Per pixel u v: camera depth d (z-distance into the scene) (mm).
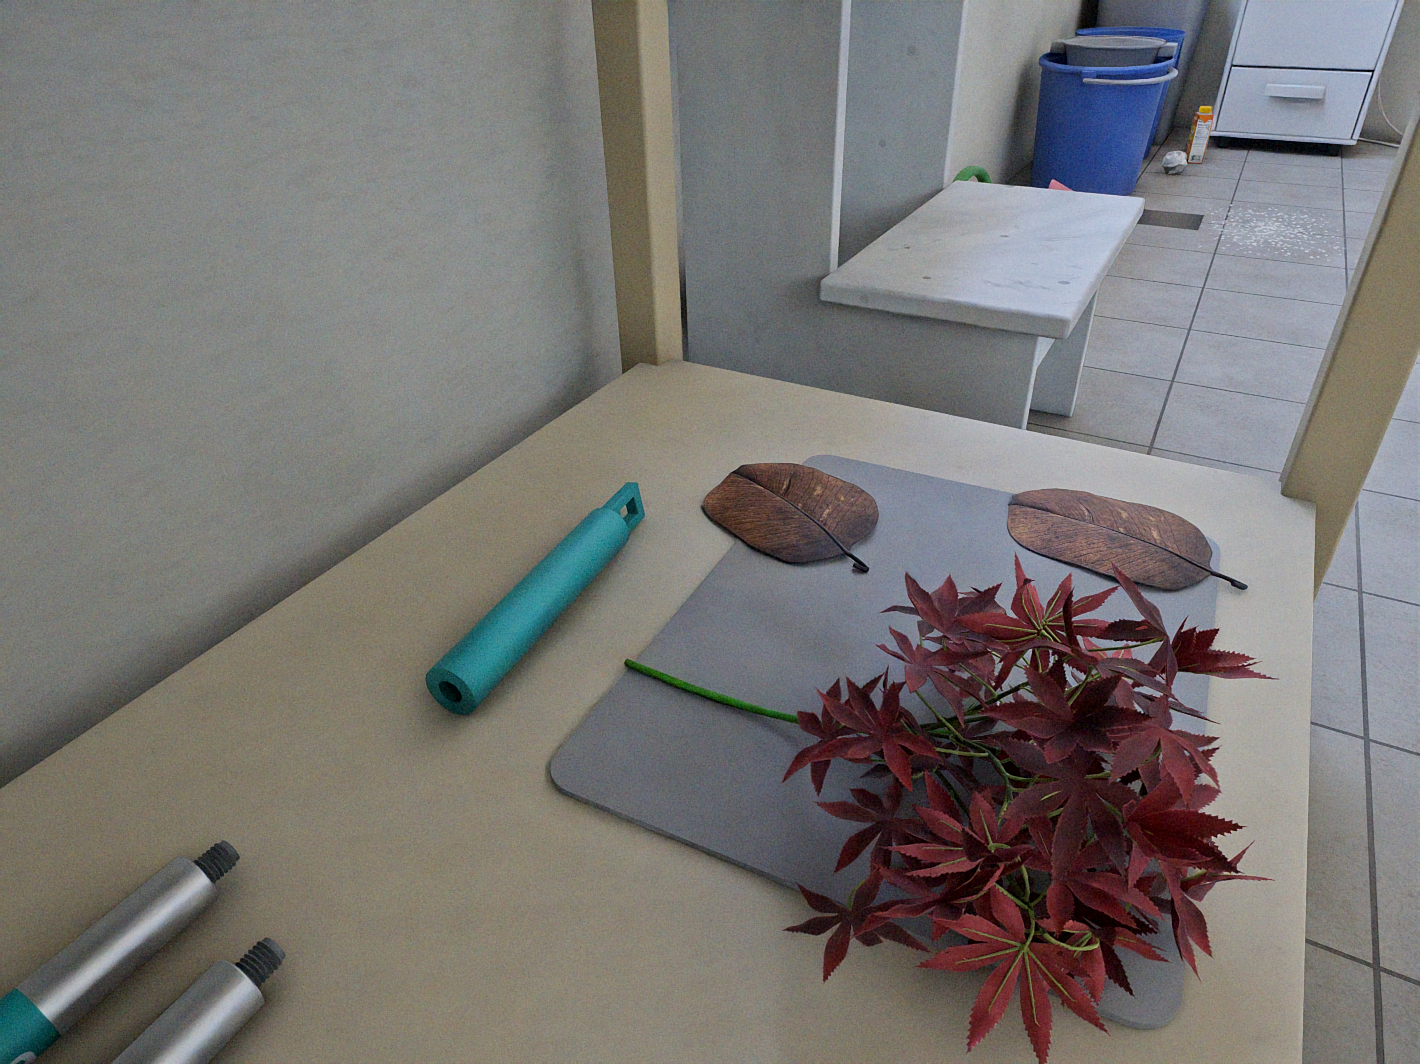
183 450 517
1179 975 319
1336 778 647
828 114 749
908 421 680
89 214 445
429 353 663
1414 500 944
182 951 339
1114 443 1059
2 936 346
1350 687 721
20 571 458
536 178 716
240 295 524
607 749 412
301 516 600
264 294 537
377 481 650
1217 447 1046
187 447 519
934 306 758
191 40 466
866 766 401
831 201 783
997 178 2014
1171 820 280
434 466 697
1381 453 1026
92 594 492
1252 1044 303
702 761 405
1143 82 1776
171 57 460
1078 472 613
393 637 486
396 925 346
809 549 532
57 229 434
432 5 590
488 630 446
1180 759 283
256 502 568
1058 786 291
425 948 338
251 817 389
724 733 419
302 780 406
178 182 478
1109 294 1469
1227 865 262
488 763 411
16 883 365
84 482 474
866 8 1001
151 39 450
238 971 309
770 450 647
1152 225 1889
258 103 505
